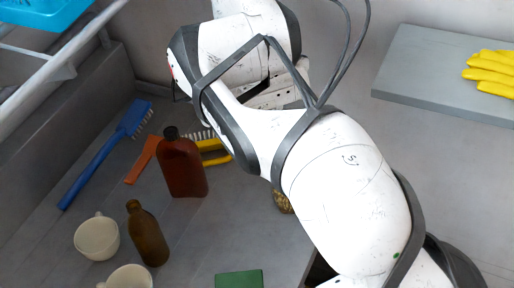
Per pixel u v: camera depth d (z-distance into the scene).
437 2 0.958
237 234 1.159
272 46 0.638
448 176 1.276
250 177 1.261
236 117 0.595
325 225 0.494
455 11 0.956
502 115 0.832
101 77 1.353
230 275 1.080
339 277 0.539
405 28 0.999
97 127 1.390
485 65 0.885
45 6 0.662
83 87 1.300
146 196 1.250
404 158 1.294
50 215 1.235
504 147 1.138
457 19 0.966
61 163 1.298
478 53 0.920
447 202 1.347
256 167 0.582
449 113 0.866
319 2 1.064
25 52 0.692
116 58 1.389
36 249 1.175
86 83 1.306
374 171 0.506
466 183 1.267
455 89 0.879
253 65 0.691
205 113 0.653
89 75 1.315
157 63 1.426
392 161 1.320
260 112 0.588
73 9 0.699
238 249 1.134
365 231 0.472
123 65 1.424
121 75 1.427
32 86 0.628
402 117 1.198
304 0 1.076
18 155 1.162
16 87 1.132
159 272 1.110
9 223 1.190
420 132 1.209
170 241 1.161
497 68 0.877
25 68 0.716
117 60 1.395
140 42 1.391
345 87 1.204
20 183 1.189
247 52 0.655
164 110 1.442
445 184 1.301
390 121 1.223
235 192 1.236
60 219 1.225
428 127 1.187
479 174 1.228
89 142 1.376
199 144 1.274
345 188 0.493
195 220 1.193
